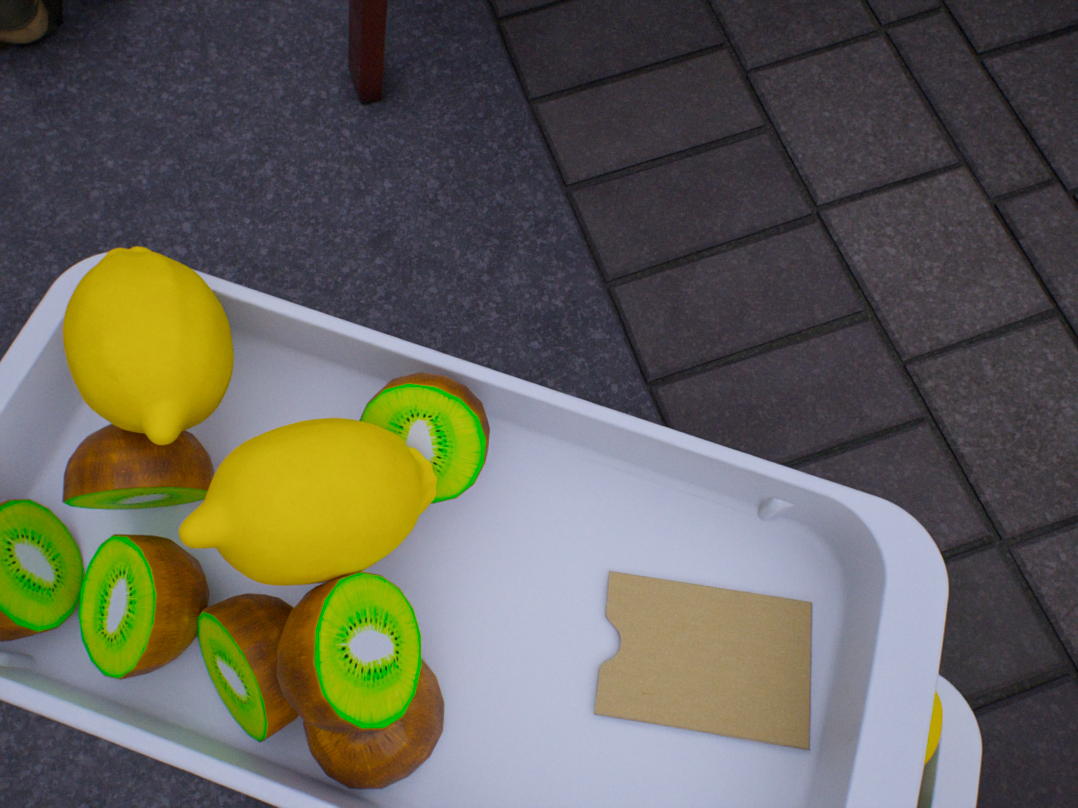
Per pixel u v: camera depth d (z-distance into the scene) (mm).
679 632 367
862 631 345
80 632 370
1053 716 630
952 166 806
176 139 803
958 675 639
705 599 373
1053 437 706
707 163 801
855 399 717
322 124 812
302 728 356
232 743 352
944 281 757
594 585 378
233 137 805
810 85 833
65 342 330
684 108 823
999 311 747
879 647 328
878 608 336
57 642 368
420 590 377
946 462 697
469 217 777
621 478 396
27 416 374
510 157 801
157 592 327
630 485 395
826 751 344
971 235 773
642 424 359
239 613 327
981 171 799
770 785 350
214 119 812
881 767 313
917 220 779
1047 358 732
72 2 859
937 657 327
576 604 375
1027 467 696
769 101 826
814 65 841
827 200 789
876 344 735
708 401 715
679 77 836
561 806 347
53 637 369
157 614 326
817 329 746
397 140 806
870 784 311
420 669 325
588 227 776
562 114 820
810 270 760
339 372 413
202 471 361
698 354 730
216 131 807
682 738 356
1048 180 801
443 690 362
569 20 859
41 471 393
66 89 822
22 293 744
